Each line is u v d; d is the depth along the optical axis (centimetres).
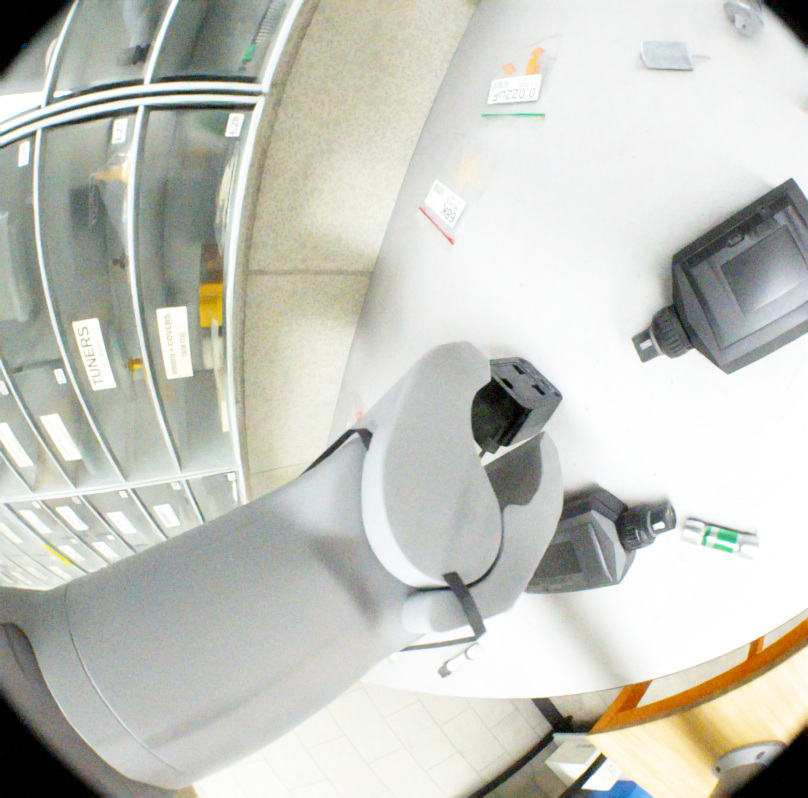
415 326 33.6
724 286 9.4
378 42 18.8
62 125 5.4
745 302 8.7
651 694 69.8
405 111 26.1
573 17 11.3
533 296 21.8
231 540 6.5
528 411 18.4
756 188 7.8
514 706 113.2
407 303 34.2
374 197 32.6
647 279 15.0
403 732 93.9
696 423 13.5
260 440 51.2
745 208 7.6
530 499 11.1
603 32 10.4
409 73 22.7
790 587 6.6
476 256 25.6
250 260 30.5
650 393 15.8
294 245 32.1
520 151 19.9
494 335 25.3
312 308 39.3
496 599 7.7
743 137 7.1
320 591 6.3
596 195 16.3
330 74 19.9
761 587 8.5
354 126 25.3
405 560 7.1
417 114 26.9
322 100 21.8
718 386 12.2
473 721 104.0
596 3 9.0
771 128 5.1
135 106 7.2
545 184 19.0
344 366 49.6
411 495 8.2
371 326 41.0
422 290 31.9
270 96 19.2
